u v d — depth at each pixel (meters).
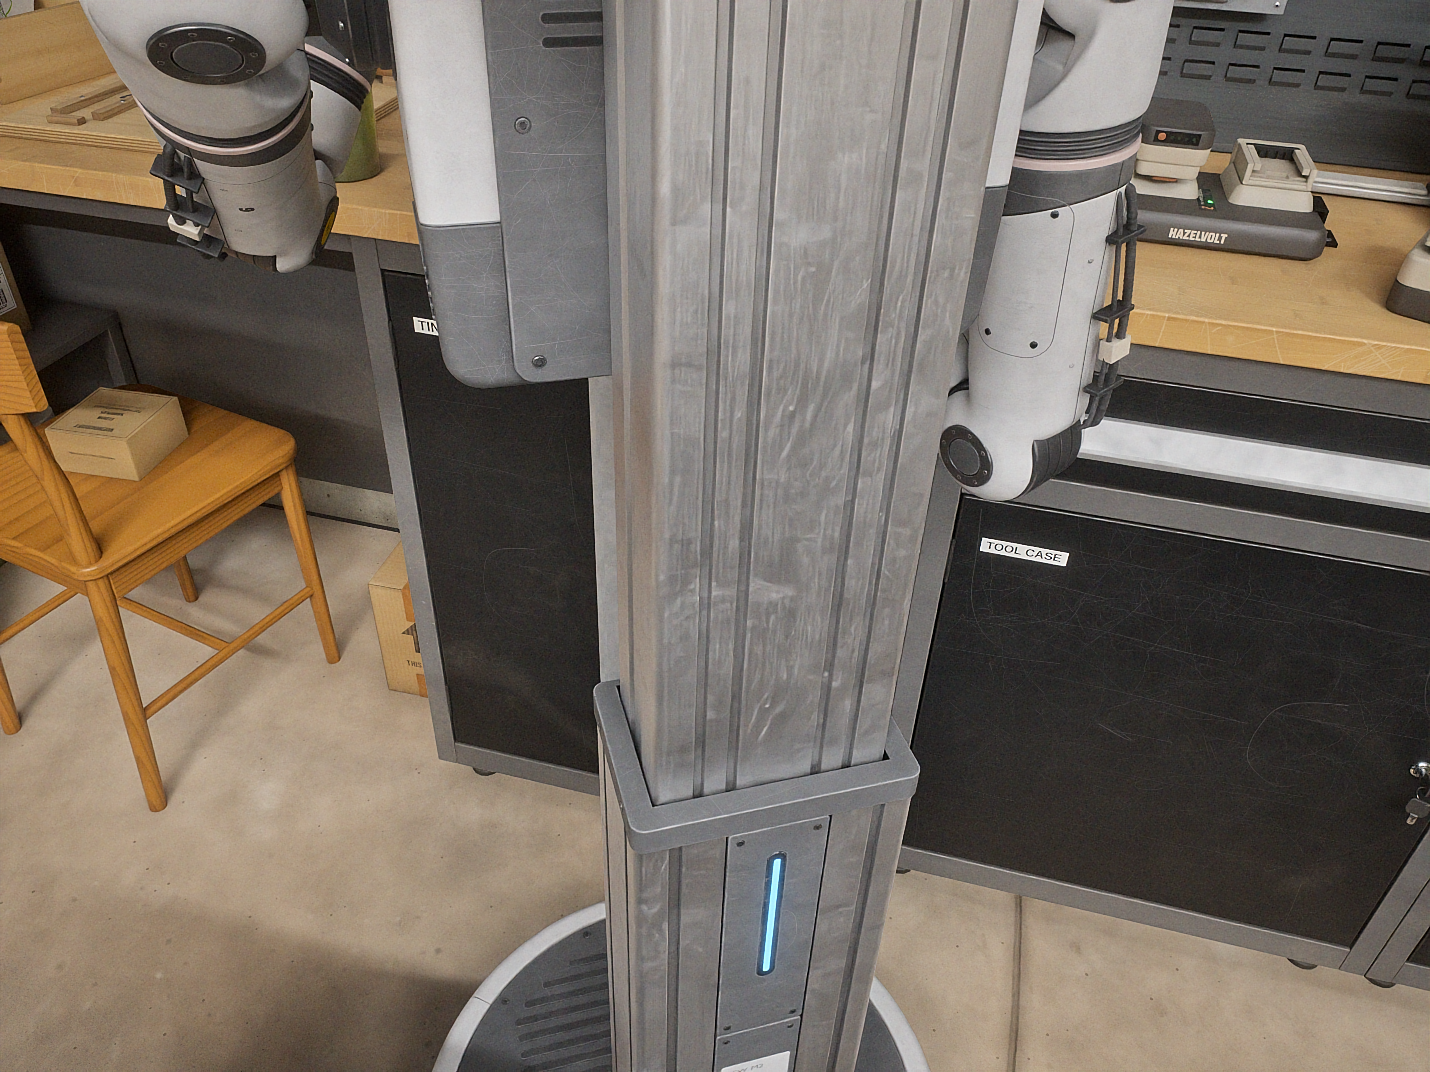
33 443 1.328
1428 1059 1.439
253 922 1.549
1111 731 1.340
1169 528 1.166
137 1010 1.440
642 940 0.623
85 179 1.250
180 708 1.873
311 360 2.083
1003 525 1.213
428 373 1.298
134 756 1.642
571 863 1.644
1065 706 1.336
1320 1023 1.475
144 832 1.666
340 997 1.463
